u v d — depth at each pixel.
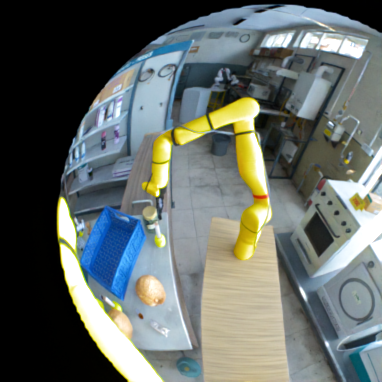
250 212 0.729
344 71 1.722
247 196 2.532
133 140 1.387
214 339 0.640
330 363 1.342
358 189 1.633
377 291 1.124
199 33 2.392
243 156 0.638
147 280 0.496
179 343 0.486
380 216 1.468
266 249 1.044
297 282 1.807
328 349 1.387
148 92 1.060
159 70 0.878
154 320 0.501
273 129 3.516
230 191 2.490
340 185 1.543
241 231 0.822
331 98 2.088
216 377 0.511
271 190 2.781
